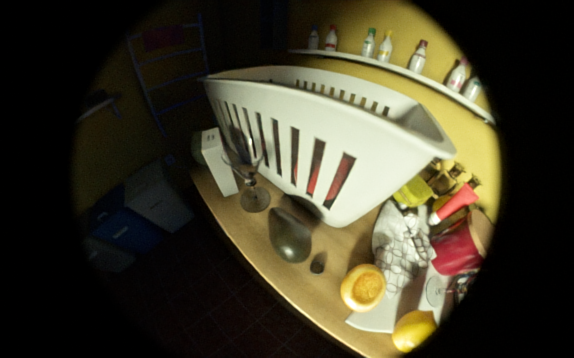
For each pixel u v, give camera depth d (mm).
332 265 196
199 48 616
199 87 868
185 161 364
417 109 209
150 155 832
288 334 563
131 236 645
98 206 496
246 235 231
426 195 228
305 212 268
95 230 385
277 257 207
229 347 462
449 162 298
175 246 922
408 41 213
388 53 252
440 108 255
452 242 132
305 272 190
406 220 226
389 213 244
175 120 870
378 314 128
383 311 130
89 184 458
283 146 192
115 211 508
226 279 811
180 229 1039
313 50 379
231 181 264
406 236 205
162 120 786
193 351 384
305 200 248
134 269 678
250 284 804
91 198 488
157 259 805
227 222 246
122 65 364
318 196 208
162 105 727
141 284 614
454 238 131
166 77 636
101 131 441
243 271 867
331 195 237
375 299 125
